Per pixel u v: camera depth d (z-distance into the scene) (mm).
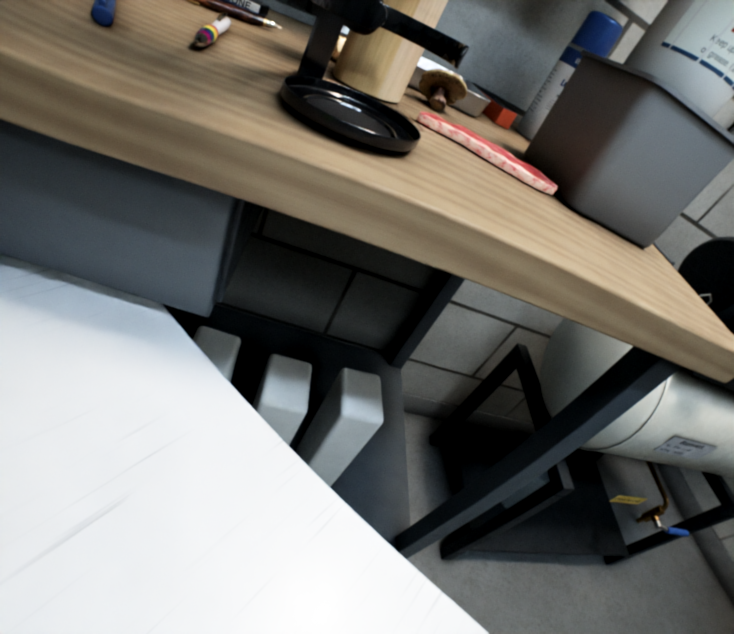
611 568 1140
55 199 227
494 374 1024
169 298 285
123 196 229
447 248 227
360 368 1000
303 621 199
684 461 732
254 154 188
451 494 1124
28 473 191
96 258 259
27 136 201
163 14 297
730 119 679
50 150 207
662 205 353
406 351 1014
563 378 752
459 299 981
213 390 281
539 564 1058
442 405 1261
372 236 221
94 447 216
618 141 310
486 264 235
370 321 1024
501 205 266
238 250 322
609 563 1134
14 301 254
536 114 562
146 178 222
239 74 250
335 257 895
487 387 1040
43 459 199
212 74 230
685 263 657
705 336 283
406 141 235
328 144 215
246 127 190
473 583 946
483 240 224
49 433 209
